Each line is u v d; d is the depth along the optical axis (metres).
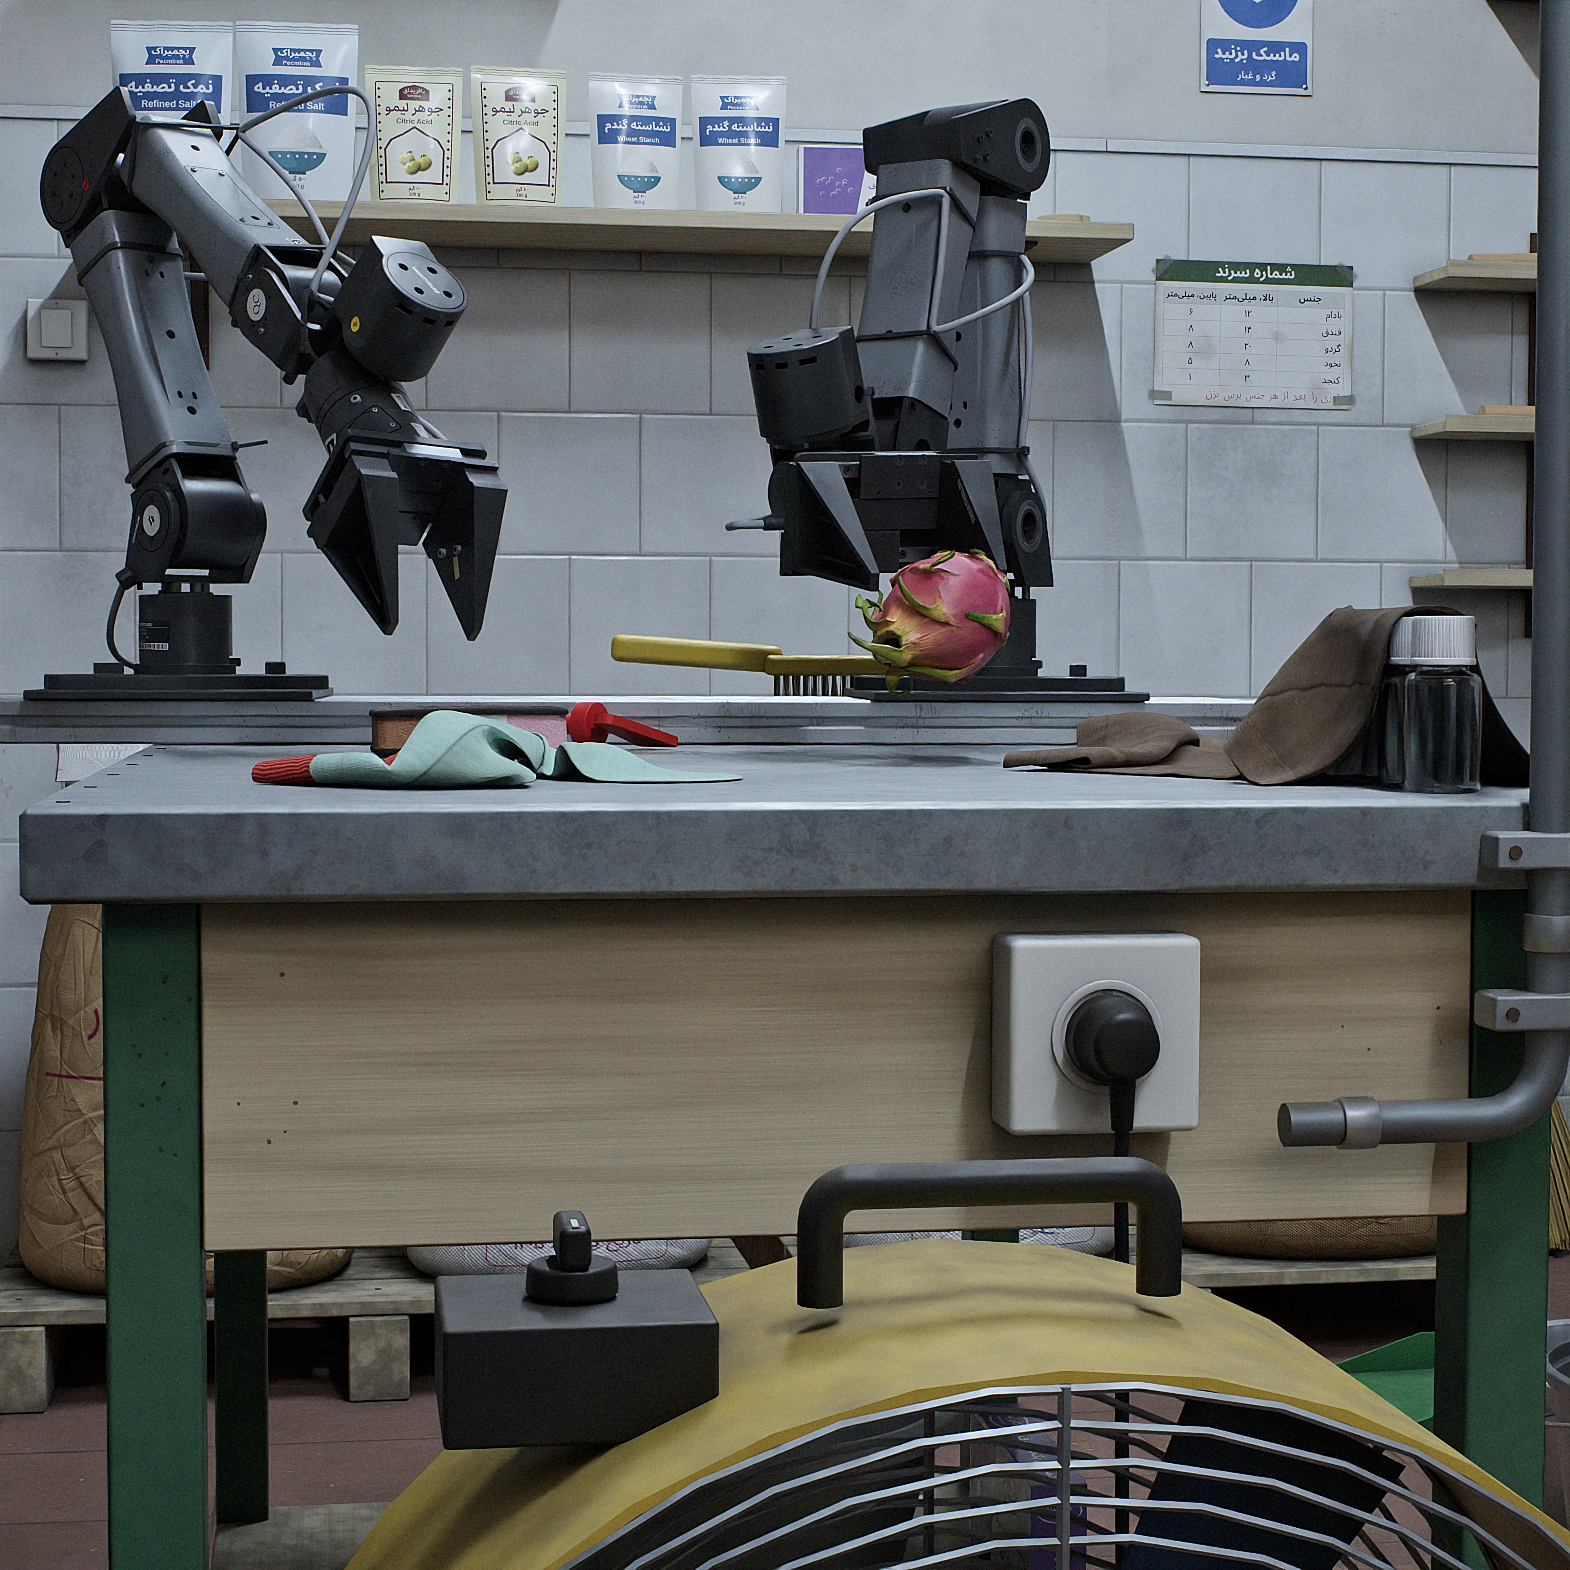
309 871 1.143
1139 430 4.068
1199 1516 0.998
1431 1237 3.449
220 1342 2.167
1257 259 4.084
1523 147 4.140
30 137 3.806
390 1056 1.181
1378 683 1.307
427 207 3.658
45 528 3.834
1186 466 4.081
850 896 1.183
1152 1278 0.970
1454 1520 0.891
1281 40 4.071
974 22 4.003
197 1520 1.178
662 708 1.899
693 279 3.957
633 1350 0.909
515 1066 1.190
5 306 3.812
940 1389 0.864
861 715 1.910
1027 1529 1.921
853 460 1.722
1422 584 4.082
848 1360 0.911
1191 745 1.536
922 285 1.868
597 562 3.954
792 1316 0.979
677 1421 0.908
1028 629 1.976
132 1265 1.169
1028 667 1.971
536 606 3.943
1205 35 4.053
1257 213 4.081
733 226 3.722
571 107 3.919
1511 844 1.204
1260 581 4.107
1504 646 4.171
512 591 3.937
